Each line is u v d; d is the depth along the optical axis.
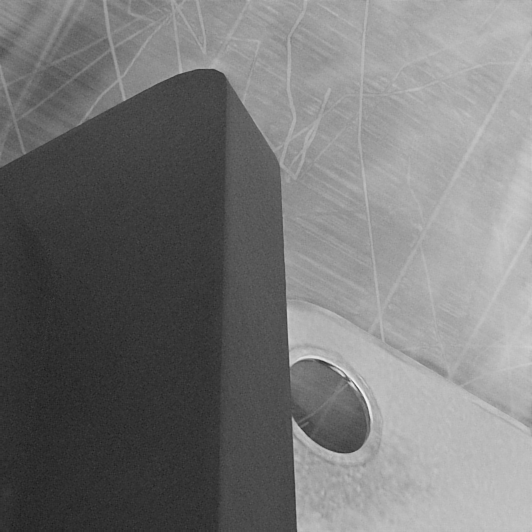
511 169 0.093
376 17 0.088
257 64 0.088
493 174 0.093
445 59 0.090
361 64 0.089
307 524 0.081
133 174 0.058
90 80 0.087
